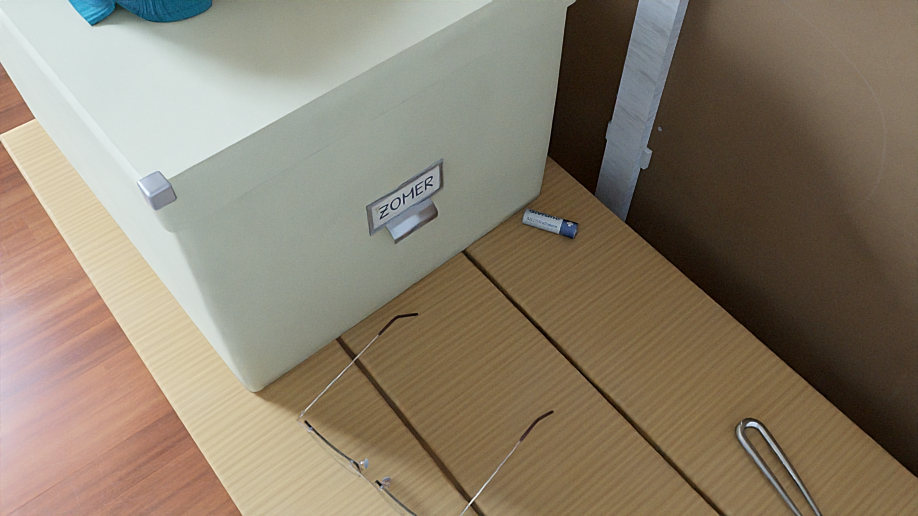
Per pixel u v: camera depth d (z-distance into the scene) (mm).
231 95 462
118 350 1177
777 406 638
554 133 852
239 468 605
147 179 425
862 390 679
